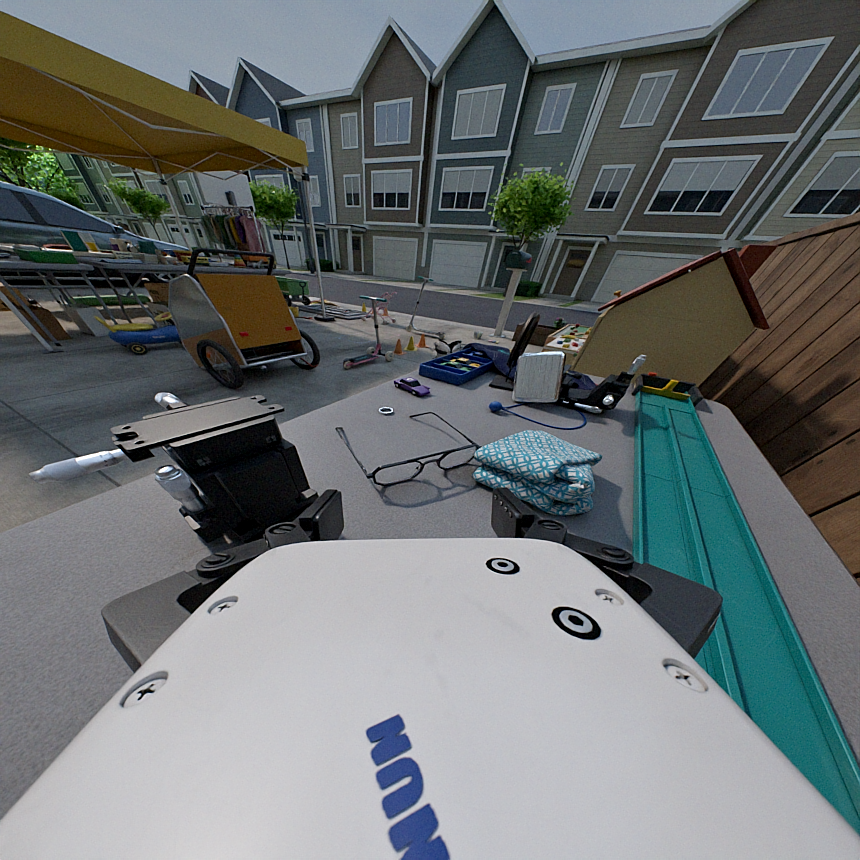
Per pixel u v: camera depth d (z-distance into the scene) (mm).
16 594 183
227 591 66
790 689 170
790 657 185
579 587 65
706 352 629
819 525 475
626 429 462
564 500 275
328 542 89
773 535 283
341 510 155
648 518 285
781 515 310
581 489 252
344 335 3513
